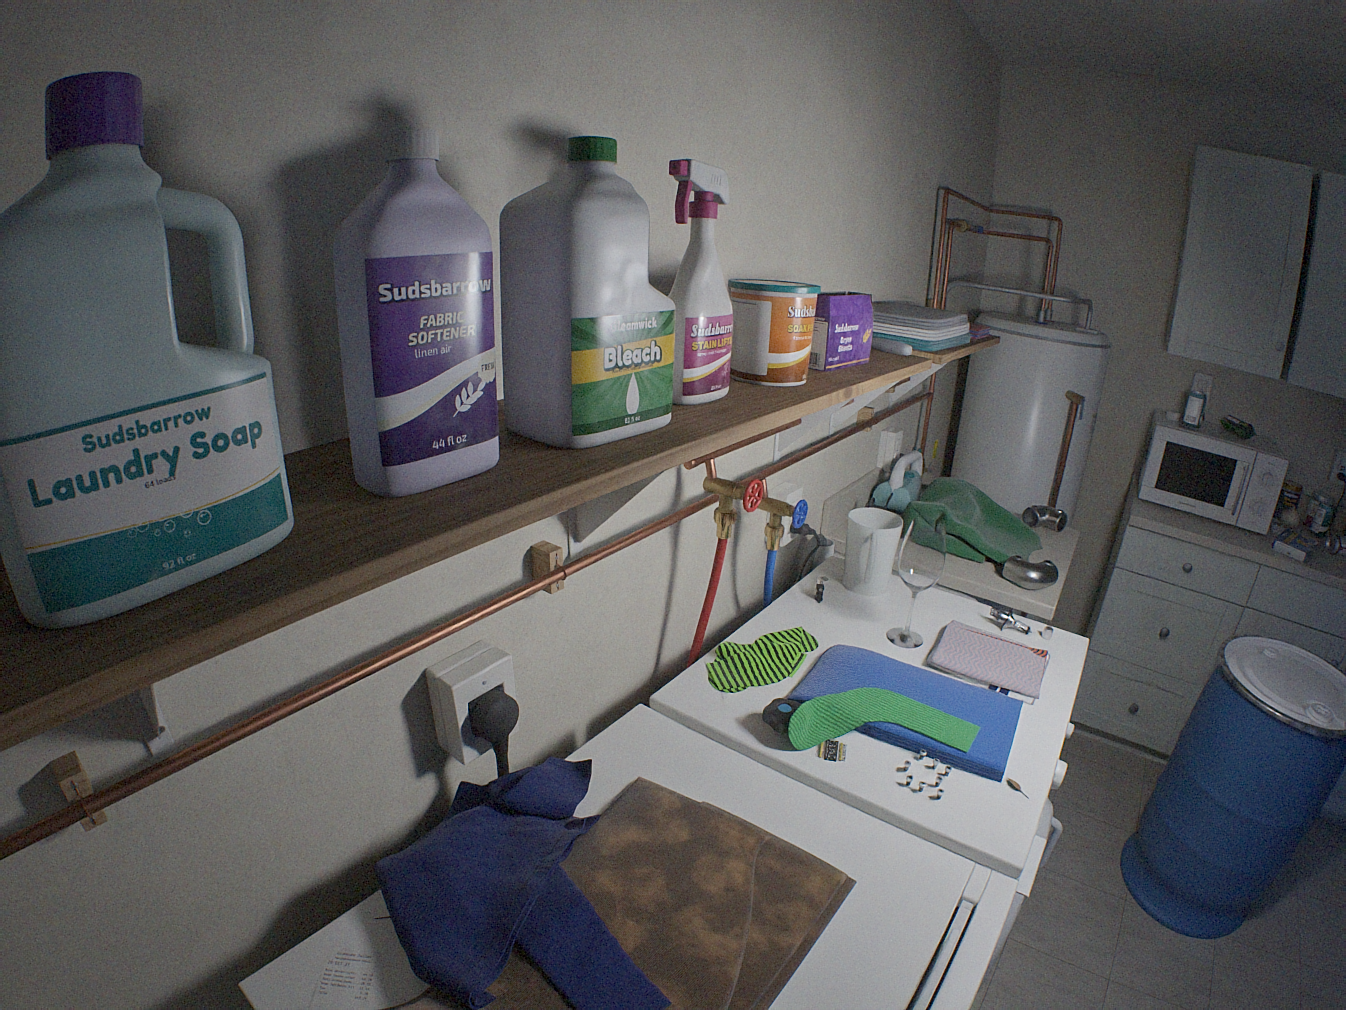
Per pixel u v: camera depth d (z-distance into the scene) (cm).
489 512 47.0
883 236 156.9
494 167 67.6
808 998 58.6
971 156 204.2
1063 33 170.0
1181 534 181.2
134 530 31.4
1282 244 158.2
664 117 85.8
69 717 26.0
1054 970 142.9
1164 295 209.8
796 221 121.4
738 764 90.6
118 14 34.1
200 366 32.7
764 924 66.3
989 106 211.4
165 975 56.2
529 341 58.4
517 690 94.3
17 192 33.4
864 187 141.6
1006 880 70.9
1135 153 199.1
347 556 39.9
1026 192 229.1
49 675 26.2
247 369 35.8
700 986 58.6
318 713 68.2
